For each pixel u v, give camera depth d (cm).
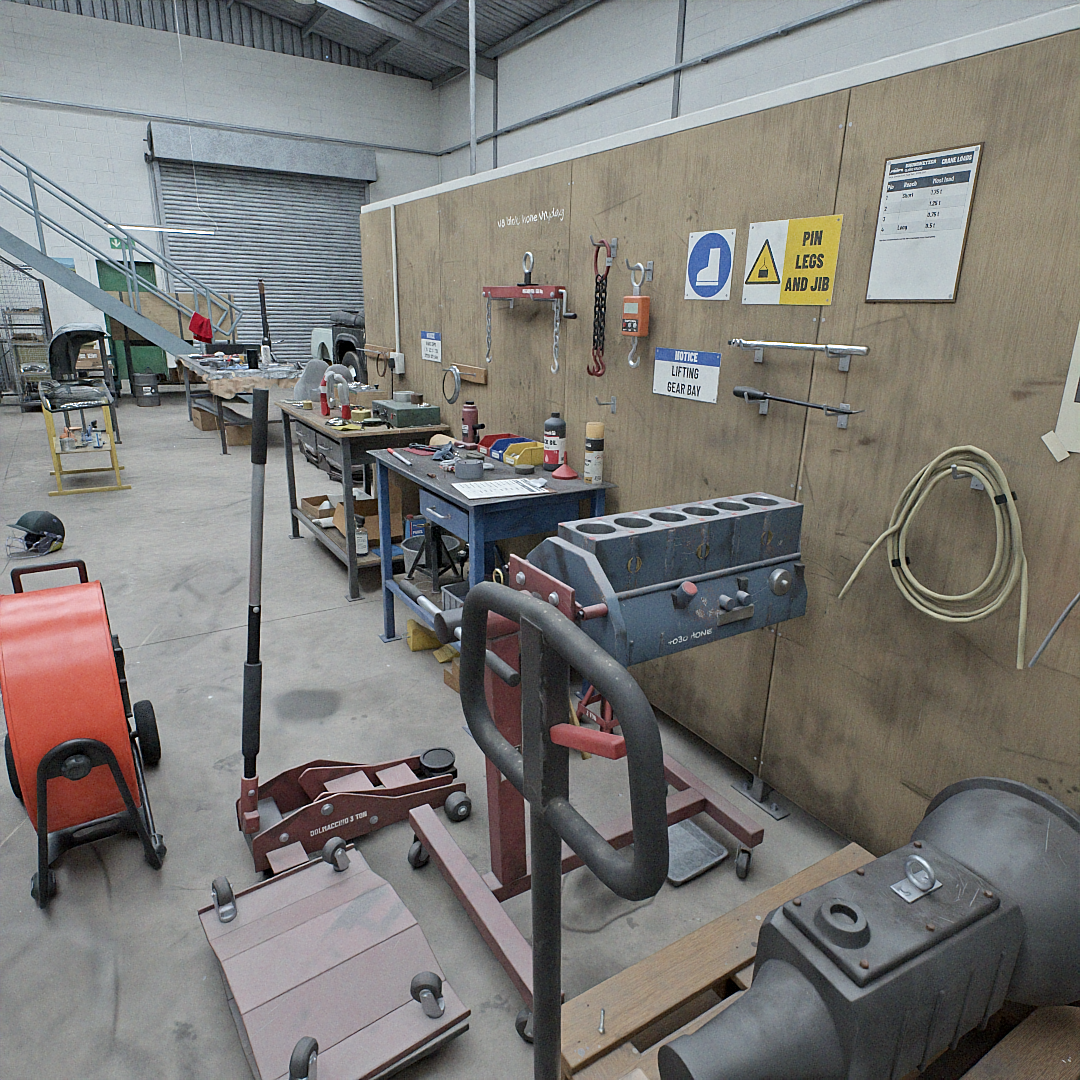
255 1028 142.7
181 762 247.2
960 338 158.3
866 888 130.1
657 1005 149.7
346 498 367.2
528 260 298.3
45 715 171.7
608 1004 149.6
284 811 216.0
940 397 163.8
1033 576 152.9
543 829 72.7
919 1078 138.9
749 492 215.9
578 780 243.1
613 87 1021.3
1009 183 145.8
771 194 193.9
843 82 172.8
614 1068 139.3
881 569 182.7
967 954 122.6
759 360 205.1
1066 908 132.3
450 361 374.0
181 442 781.3
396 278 415.1
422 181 1486.9
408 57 1353.7
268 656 321.5
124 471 648.0
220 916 170.3
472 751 257.3
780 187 191.2
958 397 160.5
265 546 462.9
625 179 241.5
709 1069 110.3
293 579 410.0
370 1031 146.8
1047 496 148.4
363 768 223.8
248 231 1339.8
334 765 221.2
